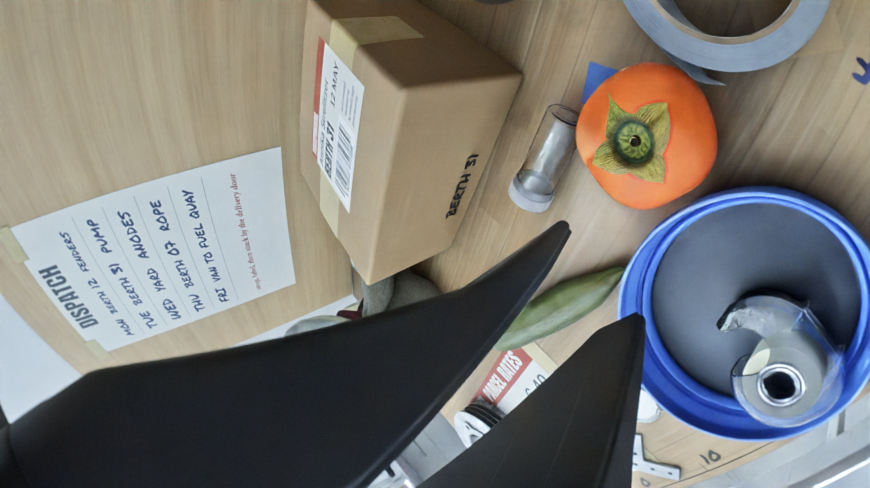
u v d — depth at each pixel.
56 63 0.187
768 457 0.828
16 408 0.223
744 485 0.188
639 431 0.267
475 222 0.369
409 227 0.315
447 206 0.334
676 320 0.220
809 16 0.092
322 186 0.364
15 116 0.167
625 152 0.176
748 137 0.162
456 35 0.294
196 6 0.275
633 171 0.171
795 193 0.128
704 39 0.133
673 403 0.209
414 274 0.487
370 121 0.245
